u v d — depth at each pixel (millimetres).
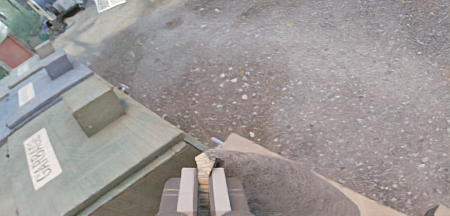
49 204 459
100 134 645
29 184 517
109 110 662
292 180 165
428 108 1182
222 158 122
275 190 155
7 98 1083
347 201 247
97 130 654
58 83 1024
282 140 1508
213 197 91
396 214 296
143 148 574
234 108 1787
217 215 83
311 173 197
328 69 1620
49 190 495
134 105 732
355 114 1386
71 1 5978
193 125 1871
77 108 594
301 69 1720
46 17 7134
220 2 2671
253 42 2067
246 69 1933
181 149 592
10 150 658
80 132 669
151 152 560
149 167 555
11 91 1149
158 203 601
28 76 1323
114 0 4458
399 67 1388
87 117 620
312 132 1449
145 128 634
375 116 1323
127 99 769
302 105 1570
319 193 192
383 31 1575
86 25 4862
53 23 8273
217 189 96
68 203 460
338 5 1895
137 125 650
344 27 1749
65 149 616
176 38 2627
